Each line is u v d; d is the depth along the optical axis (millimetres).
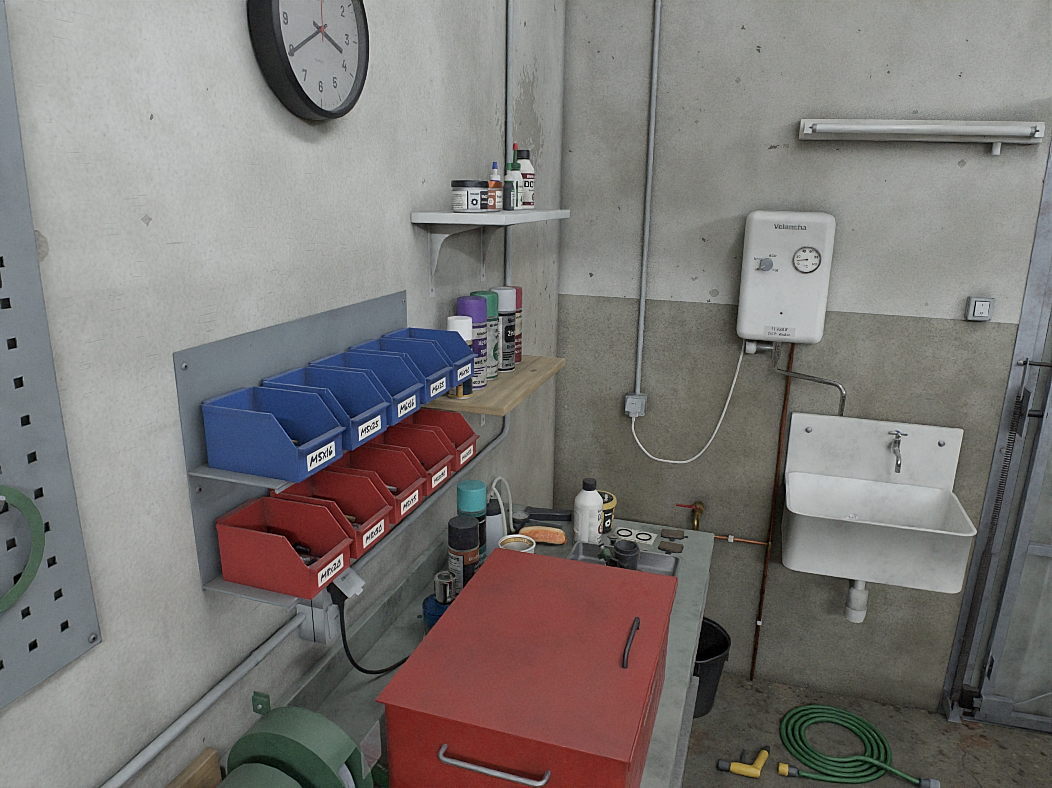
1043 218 2018
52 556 727
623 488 2639
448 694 962
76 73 712
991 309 2086
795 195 2214
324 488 1152
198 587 960
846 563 2094
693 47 2195
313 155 1110
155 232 833
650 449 2570
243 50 938
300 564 929
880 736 2356
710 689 2433
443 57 1498
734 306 2356
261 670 1109
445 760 909
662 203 2343
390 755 974
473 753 925
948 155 2057
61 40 691
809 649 2575
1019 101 1967
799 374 2226
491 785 930
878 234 2169
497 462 2086
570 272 2495
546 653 1053
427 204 1499
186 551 933
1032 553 2228
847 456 2346
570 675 1005
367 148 1256
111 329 788
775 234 2084
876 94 2075
